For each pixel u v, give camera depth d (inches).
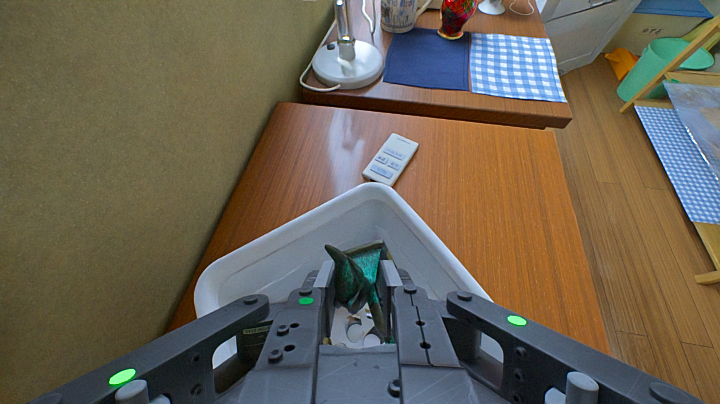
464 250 11.63
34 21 5.67
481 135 14.99
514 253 11.52
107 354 8.38
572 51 58.31
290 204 12.93
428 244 7.67
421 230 7.71
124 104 7.78
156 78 8.67
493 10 22.92
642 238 42.45
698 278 38.72
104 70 7.13
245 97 13.80
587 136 53.46
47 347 6.76
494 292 10.73
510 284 10.87
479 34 21.42
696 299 37.75
